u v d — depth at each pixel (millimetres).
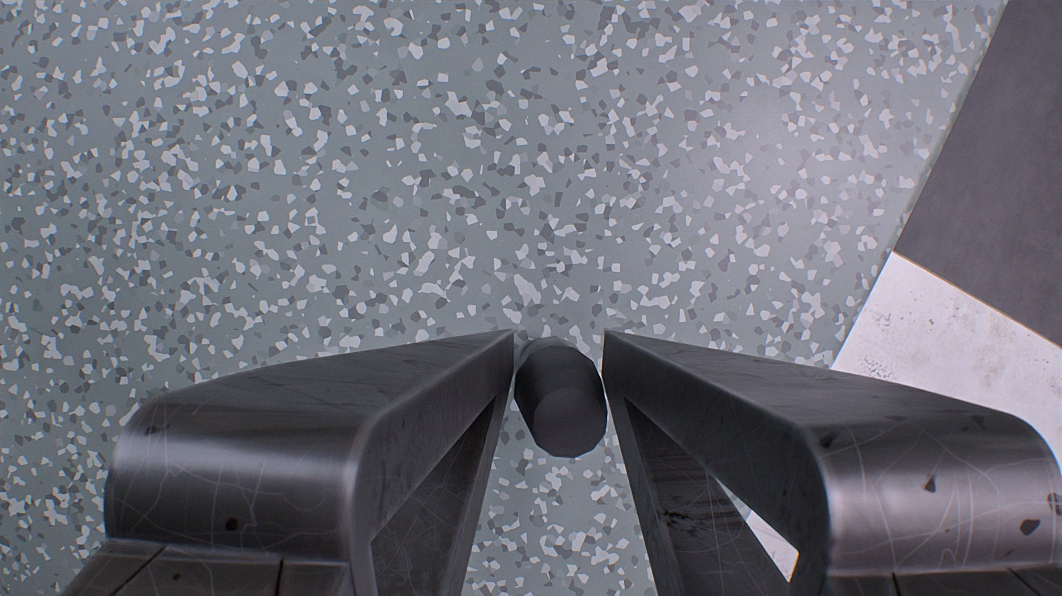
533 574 141
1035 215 1029
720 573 73
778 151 134
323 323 137
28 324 137
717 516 80
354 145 134
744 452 52
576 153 134
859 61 133
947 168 1023
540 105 134
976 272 1036
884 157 135
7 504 140
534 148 134
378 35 133
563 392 88
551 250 136
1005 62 1009
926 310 278
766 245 136
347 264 136
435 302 137
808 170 135
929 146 134
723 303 137
